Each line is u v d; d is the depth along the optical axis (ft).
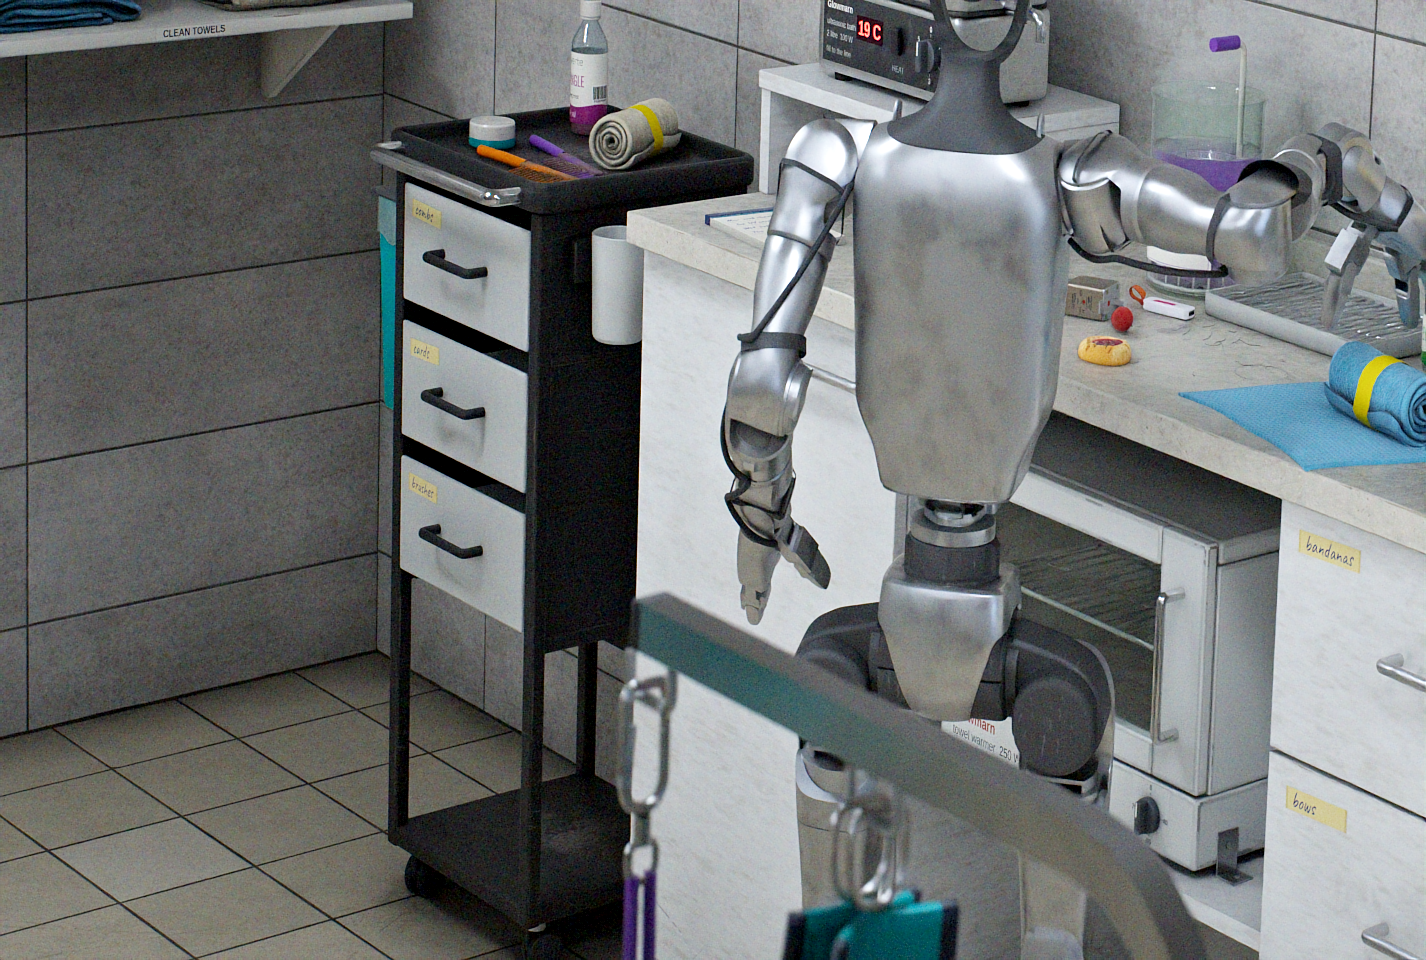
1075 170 11.641
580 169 15.659
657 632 5.680
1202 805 12.713
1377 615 11.804
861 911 5.361
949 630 11.906
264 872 16.612
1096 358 12.872
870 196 11.727
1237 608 12.699
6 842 16.734
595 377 15.506
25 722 17.940
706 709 14.523
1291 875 12.177
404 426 16.062
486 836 16.337
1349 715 11.928
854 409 13.701
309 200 18.650
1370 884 11.912
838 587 13.848
